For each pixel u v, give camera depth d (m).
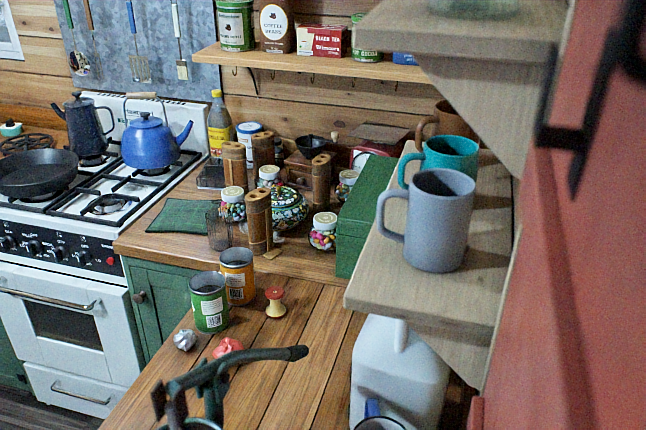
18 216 1.522
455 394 0.989
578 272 0.251
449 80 0.496
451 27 0.446
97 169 1.799
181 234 1.447
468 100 0.500
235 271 1.146
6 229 1.566
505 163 0.520
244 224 1.493
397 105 1.666
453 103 0.505
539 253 0.294
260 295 1.229
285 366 1.045
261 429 0.921
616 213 0.206
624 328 0.177
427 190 0.669
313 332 1.126
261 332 1.125
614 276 0.196
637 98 0.205
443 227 0.612
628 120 0.210
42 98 2.051
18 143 1.915
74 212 1.555
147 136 1.668
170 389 0.496
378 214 0.645
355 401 0.856
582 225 0.257
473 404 0.562
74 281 1.562
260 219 1.314
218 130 1.746
